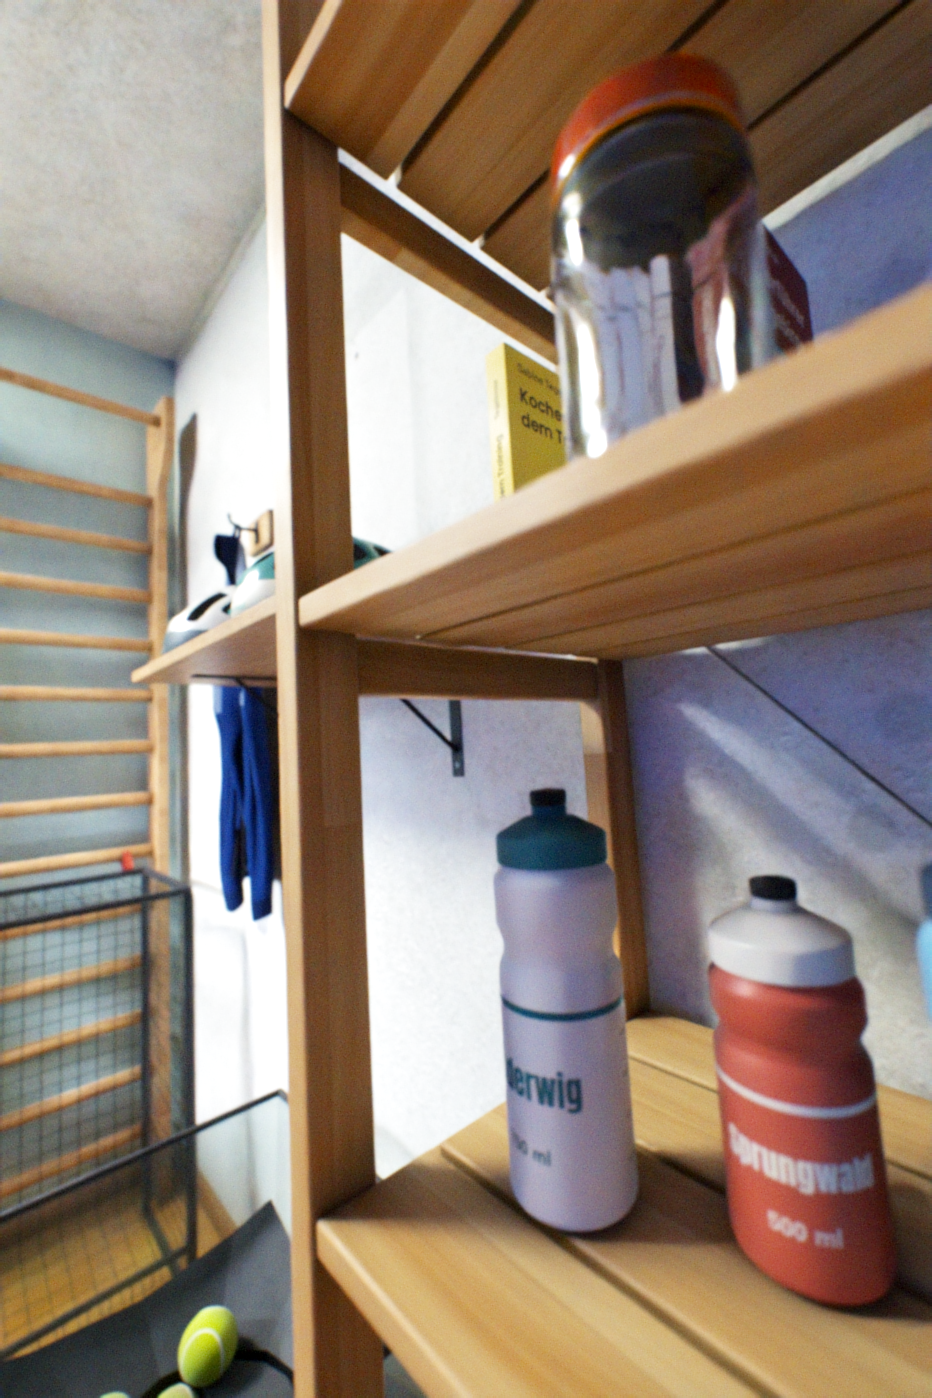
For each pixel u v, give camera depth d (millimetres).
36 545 1596
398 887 912
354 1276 296
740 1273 281
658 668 589
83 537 1588
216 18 1027
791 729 496
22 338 1627
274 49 405
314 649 368
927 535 248
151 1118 1559
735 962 292
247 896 1354
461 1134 393
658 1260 290
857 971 456
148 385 1838
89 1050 1553
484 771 774
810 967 275
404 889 900
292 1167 345
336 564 385
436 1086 832
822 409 147
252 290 1420
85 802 1526
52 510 1630
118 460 1757
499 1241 307
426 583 278
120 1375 698
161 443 1666
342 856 365
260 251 1389
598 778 569
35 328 1650
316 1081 338
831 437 160
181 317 1710
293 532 368
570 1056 313
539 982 321
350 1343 335
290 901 356
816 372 148
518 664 500
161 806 1616
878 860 448
